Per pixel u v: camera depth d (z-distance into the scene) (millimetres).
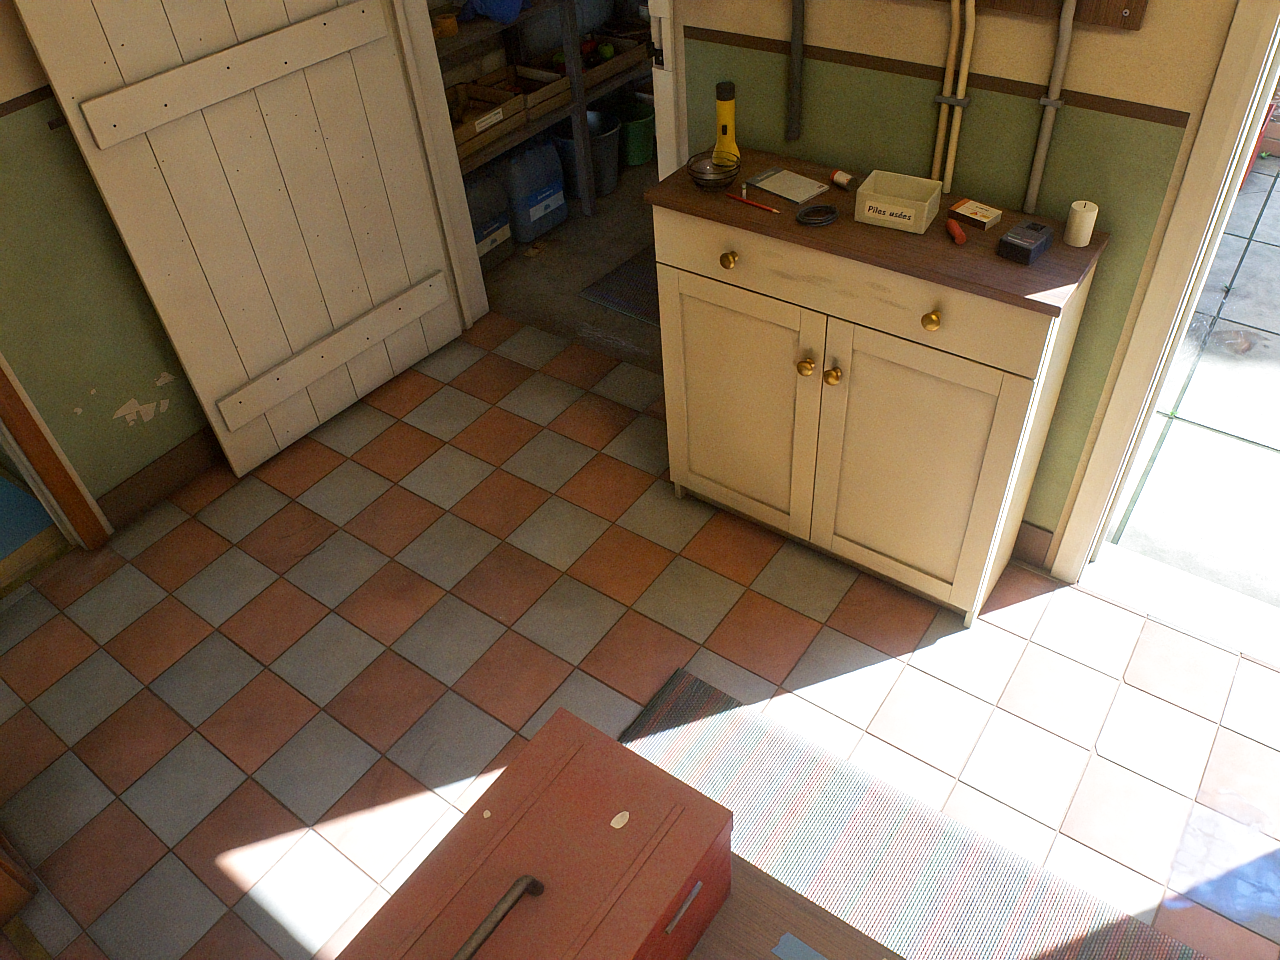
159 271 2172
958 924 1593
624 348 2937
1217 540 2191
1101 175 1571
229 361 2418
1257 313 2853
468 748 1929
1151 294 1626
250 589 2298
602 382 2816
